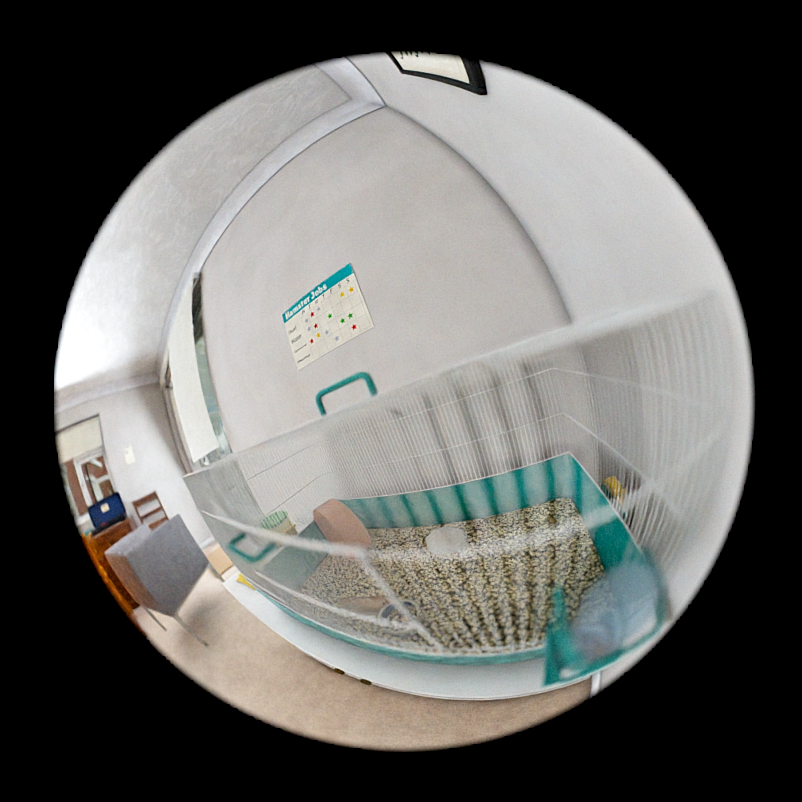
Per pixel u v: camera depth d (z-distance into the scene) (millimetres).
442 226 407
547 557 264
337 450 633
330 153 418
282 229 550
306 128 318
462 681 99
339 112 272
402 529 548
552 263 323
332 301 538
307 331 584
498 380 450
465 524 474
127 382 1015
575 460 350
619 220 90
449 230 405
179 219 381
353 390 571
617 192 59
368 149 382
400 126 316
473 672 111
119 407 877
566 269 284
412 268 456
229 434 884
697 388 65
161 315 908
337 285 524
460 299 439
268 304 624
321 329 566
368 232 466
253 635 446
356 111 286
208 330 820
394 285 479
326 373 590
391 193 417
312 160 445
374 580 87
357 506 607
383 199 428
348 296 521
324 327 562
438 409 507
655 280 89
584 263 218
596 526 231
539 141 89
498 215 356
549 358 401
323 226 500
